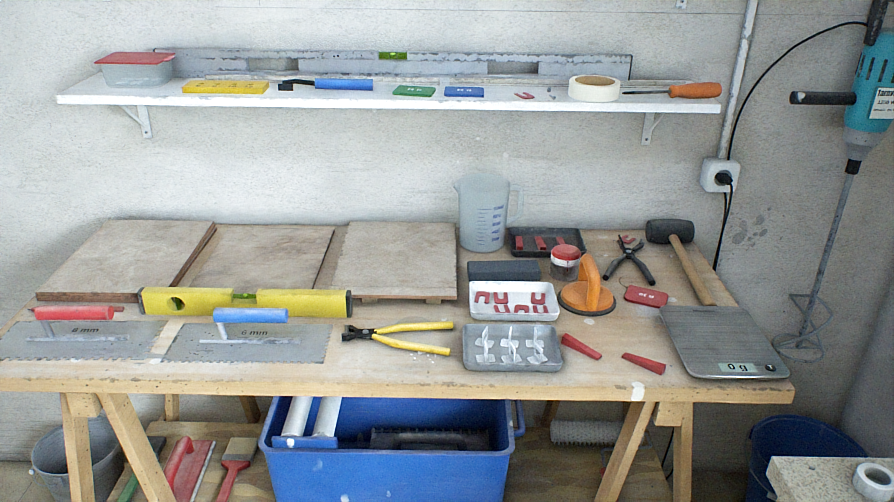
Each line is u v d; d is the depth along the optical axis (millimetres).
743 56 1474
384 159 1603
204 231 1580
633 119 1553
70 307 1205
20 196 1656
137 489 1629
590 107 1348
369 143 1585
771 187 1626
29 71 1516
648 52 1484
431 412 1727
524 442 1782
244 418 1972
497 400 1694
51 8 1454
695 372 1148
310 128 1570
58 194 1653
